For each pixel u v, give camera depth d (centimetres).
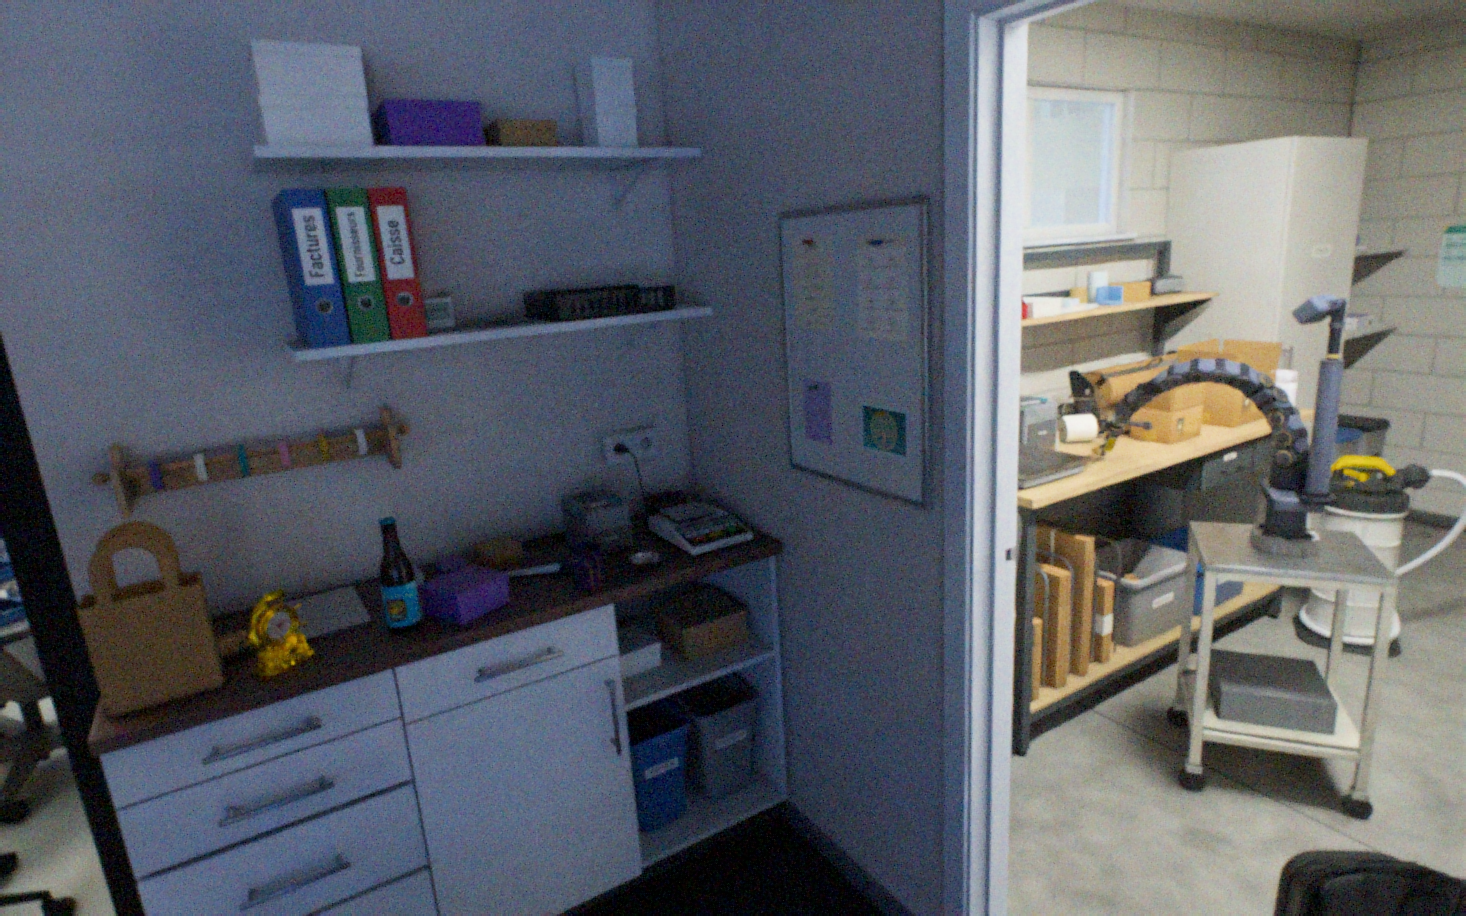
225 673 165.2
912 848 194.0
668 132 230.1
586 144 209.2
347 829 171.6
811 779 228.4
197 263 180.3
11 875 243.1
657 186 233.6
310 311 167.9
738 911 211.8
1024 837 230.8
